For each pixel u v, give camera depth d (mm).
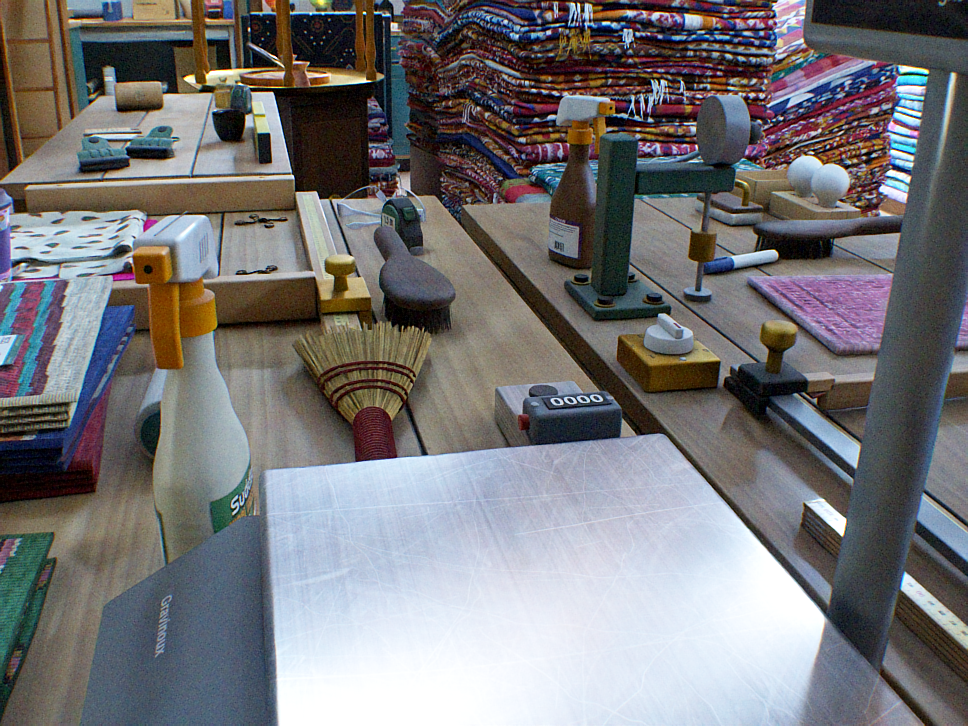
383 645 367
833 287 1186
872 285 1197
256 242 1300
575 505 466
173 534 529
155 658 422
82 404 696
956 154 323
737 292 1193
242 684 373
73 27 6053
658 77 2235
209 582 451
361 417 731
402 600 393
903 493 374
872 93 3043
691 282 1228
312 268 1115
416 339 891
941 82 320
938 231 334
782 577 412
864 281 1213
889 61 345
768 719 331
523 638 372
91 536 620
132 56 8602
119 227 1317
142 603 469
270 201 1466
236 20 5792
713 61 2259
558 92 2186
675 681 350
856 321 1069
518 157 2225
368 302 965
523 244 1385
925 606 564
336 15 4144
